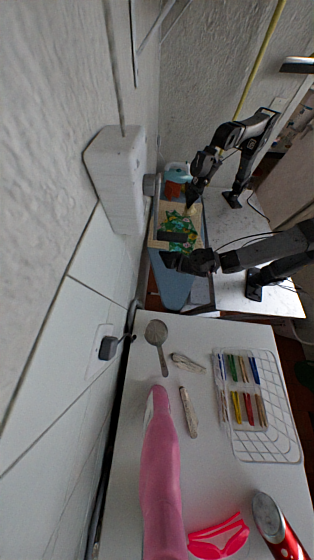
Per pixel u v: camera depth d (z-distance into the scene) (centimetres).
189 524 24.6
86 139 12.4
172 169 86.7
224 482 27.1
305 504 25.2
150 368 37.3
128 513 25.4
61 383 12.2
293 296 54.6
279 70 48.7
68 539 15.9
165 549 10.0
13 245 7.2
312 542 23.0
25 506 8.9
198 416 32.3
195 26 45.6
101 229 17.4
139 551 23.2
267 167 182.9
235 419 31.9
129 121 24.2
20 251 7.7
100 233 17.3
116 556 22.9
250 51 48.6
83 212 13.6
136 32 21.7
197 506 25.7
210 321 42.7
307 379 98.9
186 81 57.8
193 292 117.9
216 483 27.1
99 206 16.1
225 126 37.0
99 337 19.9
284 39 45.2
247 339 40.0
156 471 15.6
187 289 55.0
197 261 34.5
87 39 10.5
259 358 35.7
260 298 53.6
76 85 10.2
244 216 76.4
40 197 8.5
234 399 32.6
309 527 23.8
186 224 66.7
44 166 8.5
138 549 23.3
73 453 15.5
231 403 33.3
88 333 16.9
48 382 10.5
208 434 30.8
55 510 12.6
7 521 7.5
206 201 82.7
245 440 28.4
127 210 16.9
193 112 66.8
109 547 23.4
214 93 59.9
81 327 15.0
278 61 49.5
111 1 13.1
